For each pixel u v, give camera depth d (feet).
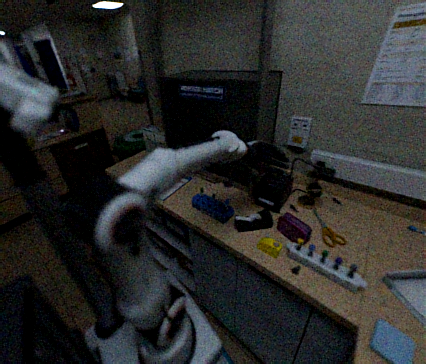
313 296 2.059
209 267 3.456
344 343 2.160
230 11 3.234
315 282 2.170
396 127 2.539
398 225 2.723
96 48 24.032
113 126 16.614
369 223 2.776
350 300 2.014
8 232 7.216
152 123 5.915
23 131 0.897
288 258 2.421
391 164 2.699
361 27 2.386
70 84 25.502
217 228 2.902
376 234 2.624
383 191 2.899
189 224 3.095
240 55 3.415
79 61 23.074
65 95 8.456
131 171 1.157
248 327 3.420
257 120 2.795
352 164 2.856
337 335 2.176
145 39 4.712
